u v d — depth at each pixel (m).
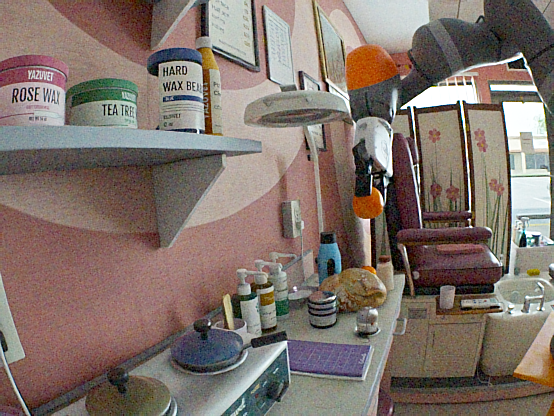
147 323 0.527
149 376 0.400
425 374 1.476
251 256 0.873
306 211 1.254
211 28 0.703
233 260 0.795
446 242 1.326
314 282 1.145
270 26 1.004
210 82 0.508
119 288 0.479
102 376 0.407
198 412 0.324
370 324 0.696
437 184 2.122
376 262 2.314
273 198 1.004
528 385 1.093
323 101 0.542
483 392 1.221
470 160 1.918
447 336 1.411
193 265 0.658
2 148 0.168
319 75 1.499
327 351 0.633
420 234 1.367
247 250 0.856
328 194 1.521
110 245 0.470
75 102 0.310
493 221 1.948
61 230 0.386
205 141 0.408
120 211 0.492
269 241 0.971
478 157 1.918
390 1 2.259
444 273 1.424
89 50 0.412
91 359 0.403
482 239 1.248
